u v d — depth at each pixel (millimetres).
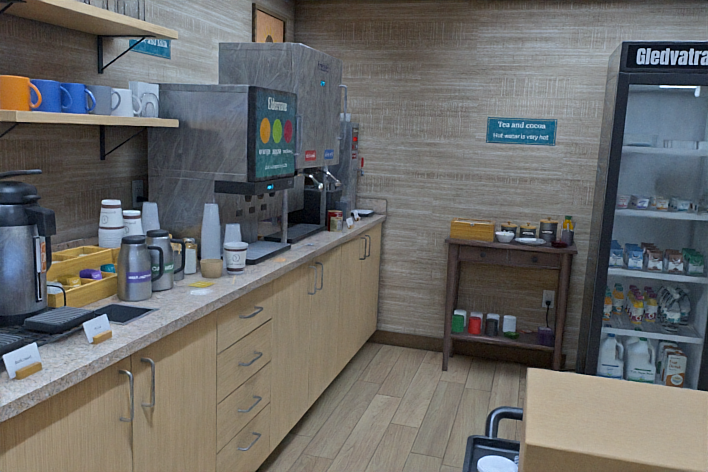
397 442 2987
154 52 2718
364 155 4205
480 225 3749
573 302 3972
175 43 2870
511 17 3820
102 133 2435
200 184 2492
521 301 4062
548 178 3901
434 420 3234
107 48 2428
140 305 1883
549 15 3760
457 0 3892
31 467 1319
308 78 2898
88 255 2027
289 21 4111
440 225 4134
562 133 3839
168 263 2050
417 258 4211
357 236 3666
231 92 2399
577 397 815
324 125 3172
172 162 2512
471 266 4118
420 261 4208
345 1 4086
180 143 2490
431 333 4262
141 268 1908
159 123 2315
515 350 4109
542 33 3785
